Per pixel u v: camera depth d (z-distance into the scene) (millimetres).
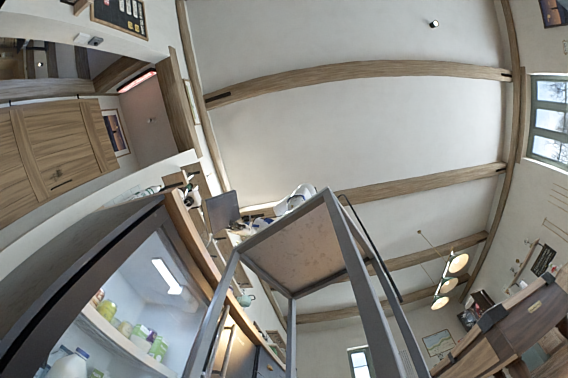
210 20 1666
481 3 1233
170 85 1482
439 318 3517
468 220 2836
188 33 1557
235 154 2412
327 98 2110
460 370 1062
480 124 2095
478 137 2185
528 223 1815
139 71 1454
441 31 1597
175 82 1476
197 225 1404
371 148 2355
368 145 2340
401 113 2142
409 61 1712
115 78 1323
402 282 3478
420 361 301
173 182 1252
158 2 1044
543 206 1504
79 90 1129
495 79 1645
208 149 2070
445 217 2800
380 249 3065
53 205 941
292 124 2251
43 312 138
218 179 2235
